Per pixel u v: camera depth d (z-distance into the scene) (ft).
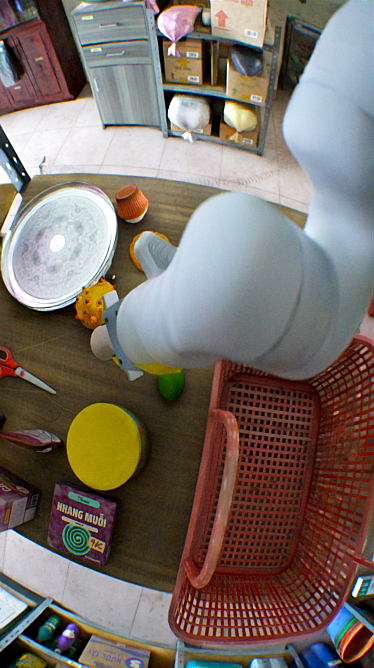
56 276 2.126
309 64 0.245
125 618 4.170
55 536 1.647
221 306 0.360
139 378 1.958
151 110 6.080
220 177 6.039
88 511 1.665
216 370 1.214
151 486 1.781
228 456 0.789
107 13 3.635
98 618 4.222
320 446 1.589
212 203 0.392
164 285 0.604
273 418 1.747
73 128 7.229
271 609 1.091
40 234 2.251
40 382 2.028
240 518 1.627
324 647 2.904
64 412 1.978
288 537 1.537
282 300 0.343
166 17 3.296
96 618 4.225
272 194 5.758
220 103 6.397
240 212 0.344
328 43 0.192
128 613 4.195
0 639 2.665
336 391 1.713
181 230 2.171
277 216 0.352
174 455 1.808
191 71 4.636
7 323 2.215
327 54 0.200
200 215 0.399
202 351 0.441
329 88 0.218
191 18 3.300
